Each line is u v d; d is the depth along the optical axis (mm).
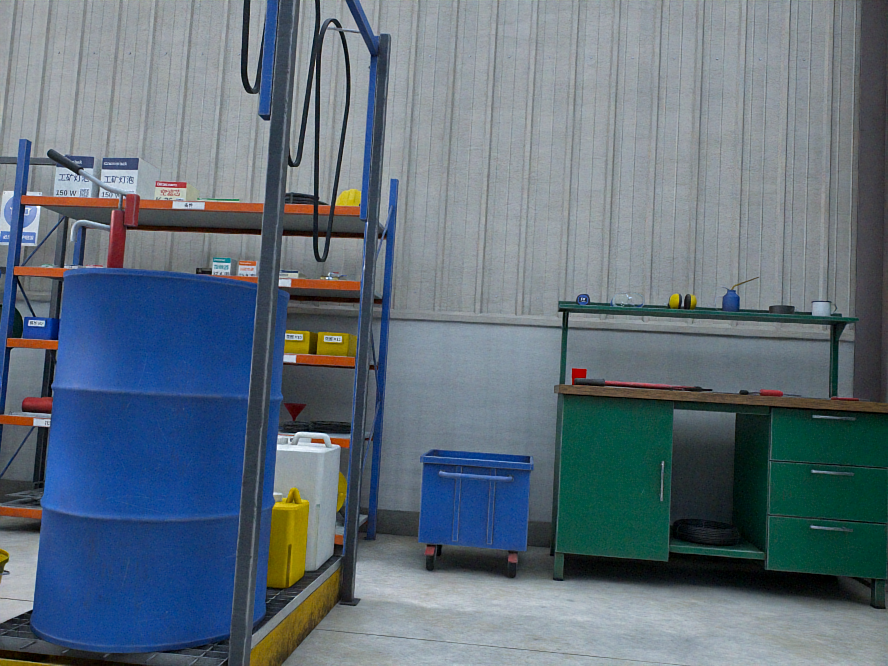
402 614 2602
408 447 4013
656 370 3903
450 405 4006
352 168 4182
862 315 3789
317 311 4113
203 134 4294
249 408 1692
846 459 3099
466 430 3986
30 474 4235
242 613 1658
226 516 1800
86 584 1698
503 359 3994
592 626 2595
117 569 1694
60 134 4392
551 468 3923
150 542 1710
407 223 4123
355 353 3599
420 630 2443
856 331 3787
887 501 3069
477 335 4019
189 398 1750
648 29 4060
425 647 2287
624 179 4012
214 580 1782
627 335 3933
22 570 2869
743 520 3457
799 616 2874
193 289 1768
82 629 1691
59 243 4163
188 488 1747
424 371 4035
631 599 2974
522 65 4121
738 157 3941
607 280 3970
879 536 3063
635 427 3201
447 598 2833
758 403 3116
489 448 3966
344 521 3536
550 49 4111
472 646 2321
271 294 1707
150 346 1733
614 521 3181
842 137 3905
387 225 3924
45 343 3539
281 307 1992
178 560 1731
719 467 3831
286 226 3886
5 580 2725
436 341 4040
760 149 3946
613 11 4083
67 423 1763
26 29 4468
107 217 3930
